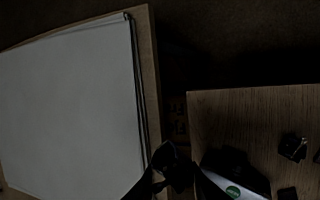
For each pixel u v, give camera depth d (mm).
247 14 941
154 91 341
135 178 349
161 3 1087
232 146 346
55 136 409
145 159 345
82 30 343
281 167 321
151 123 353
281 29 896
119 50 322
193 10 1031
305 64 879
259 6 915
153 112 348
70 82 371
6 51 443
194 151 373
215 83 1044
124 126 341
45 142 425
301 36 866
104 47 332
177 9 1060
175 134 1086
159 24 1109
